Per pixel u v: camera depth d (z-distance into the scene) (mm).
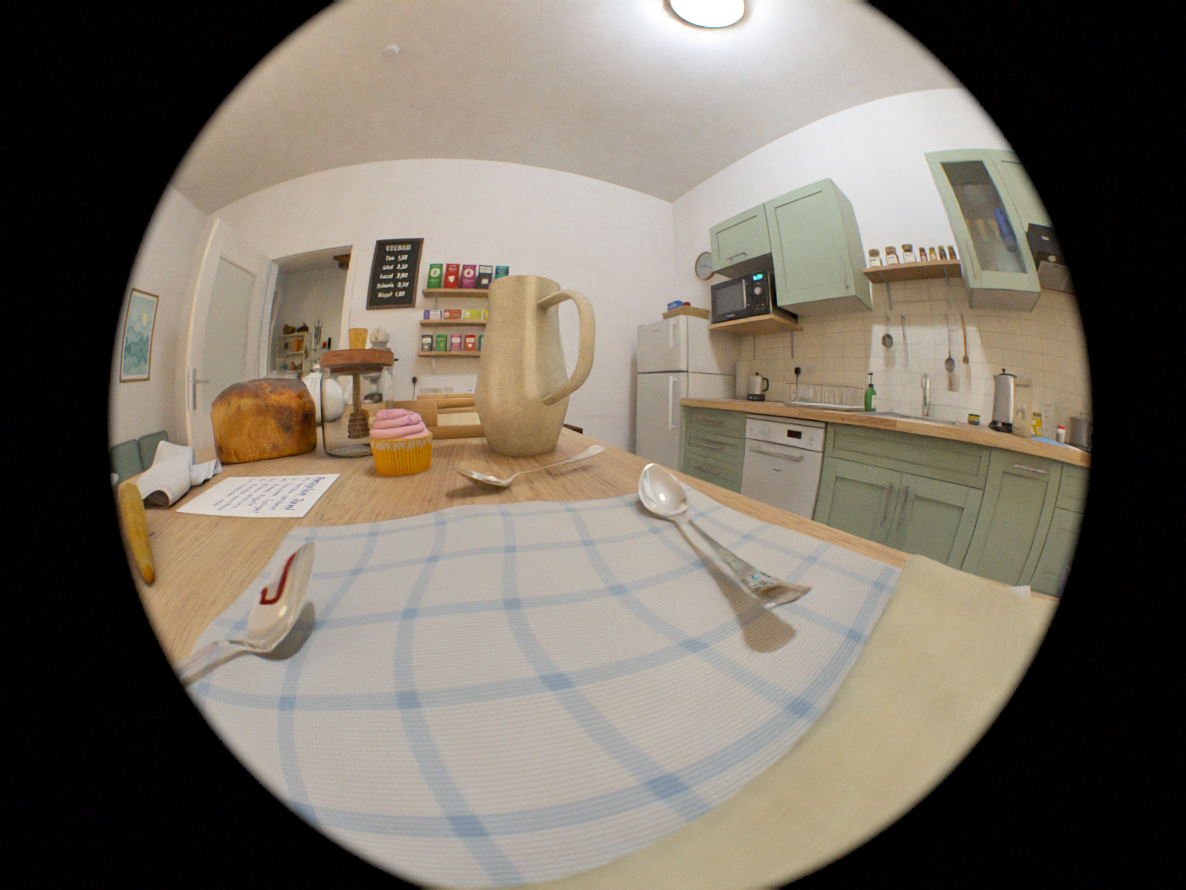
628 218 2520
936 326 830
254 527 89
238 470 159
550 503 185
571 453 341
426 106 1086
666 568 116
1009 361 420
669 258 2749
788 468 1236
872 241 1073
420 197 1748
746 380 1981
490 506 173
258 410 199
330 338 3304
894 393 1122
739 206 1942
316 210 1338
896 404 1114
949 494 543
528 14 506
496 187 1994
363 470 230
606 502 191
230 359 951
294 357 3067
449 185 1828
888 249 922
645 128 1600
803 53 492
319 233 1412
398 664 54
